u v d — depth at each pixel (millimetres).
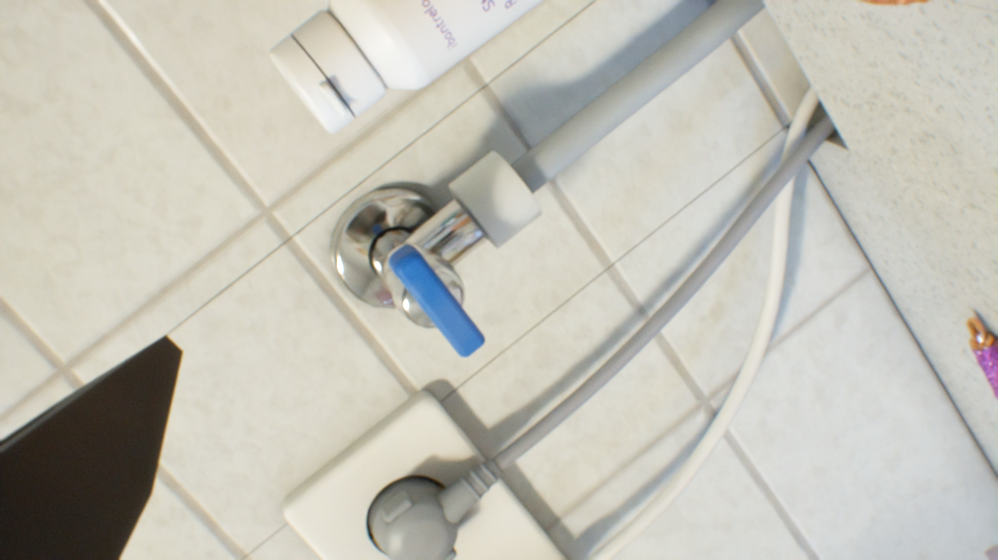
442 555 627
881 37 498
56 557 65
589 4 607
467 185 577
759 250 667
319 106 452
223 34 564
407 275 535
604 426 670
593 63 615
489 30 462
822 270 681
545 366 651
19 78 546
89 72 553
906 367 713
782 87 646
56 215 565
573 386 658
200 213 582
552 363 652
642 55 621
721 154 646
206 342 599
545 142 586
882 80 523
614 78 620
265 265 597
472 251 587
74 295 576
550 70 610
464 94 601
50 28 544
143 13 552
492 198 574
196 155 575
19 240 563
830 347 695
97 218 570
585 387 632
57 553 65
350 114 460
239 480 622
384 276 578
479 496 628
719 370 680
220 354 602
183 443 609
